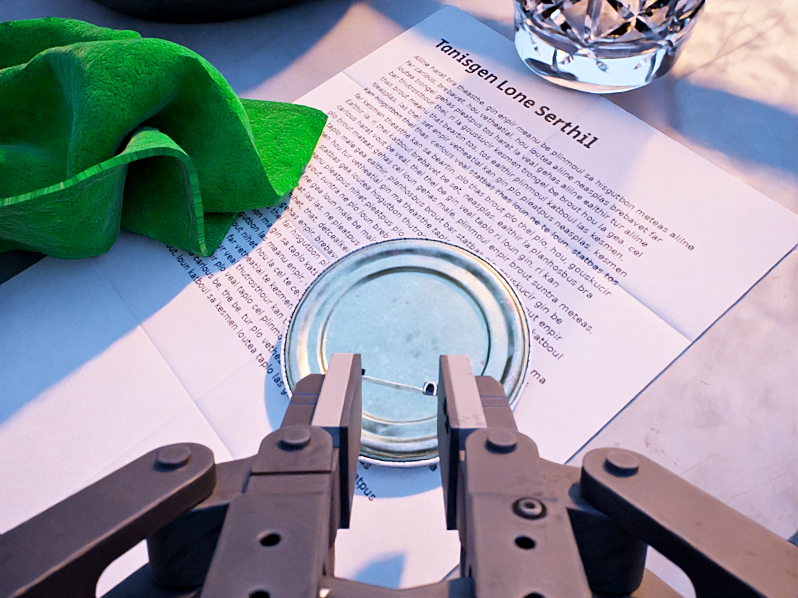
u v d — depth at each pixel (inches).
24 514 6.73
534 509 3.08
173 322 7.79
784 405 6.53
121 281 8.20
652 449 6.44
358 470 6.59
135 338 7.72
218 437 6.95
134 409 7.23
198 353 7.52
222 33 10.78
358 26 10.50
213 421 7.05
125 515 3.33
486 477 3.71
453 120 9.08
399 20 10.47
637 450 6.45
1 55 9.54
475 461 3.88
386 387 6.83
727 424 6.49
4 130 9.23
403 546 6.16
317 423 4.38
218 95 7.78
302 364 6.98
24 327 7.98
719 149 8.36
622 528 3.70
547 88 9.22
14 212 6.87
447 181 8.50
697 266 7.43
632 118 8.74
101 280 8.24
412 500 6.38
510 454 3.96
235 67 10.28
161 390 7.32
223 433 6.96
